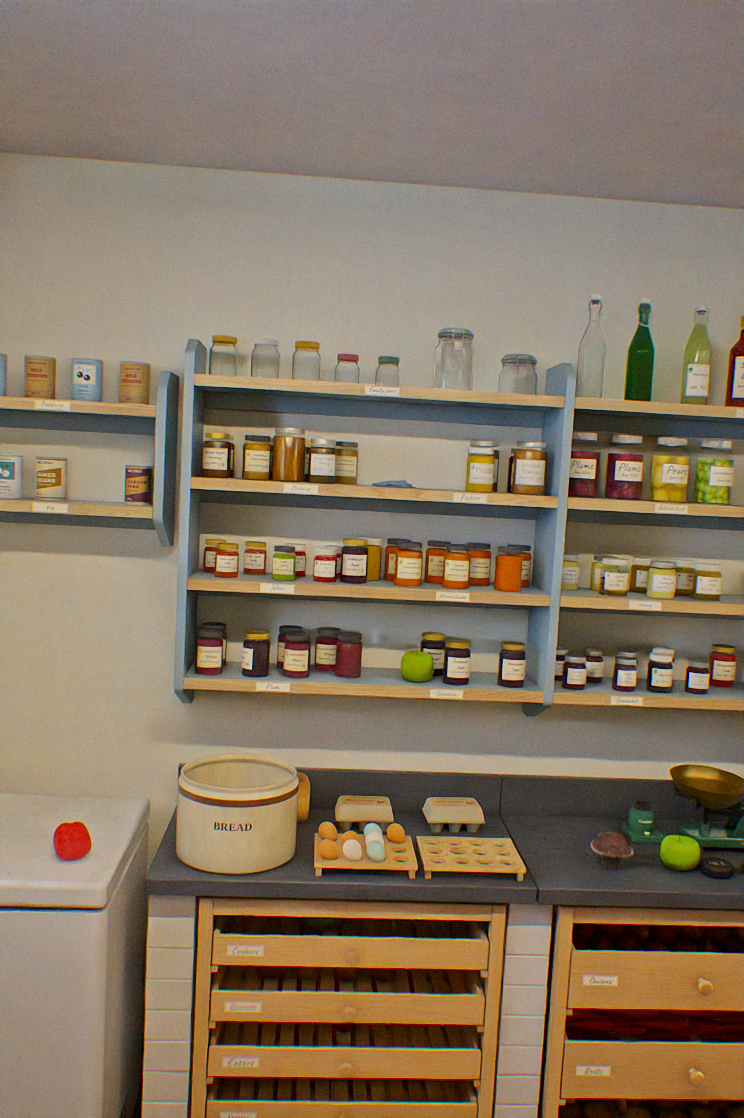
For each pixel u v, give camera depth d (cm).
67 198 246.7
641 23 158.0
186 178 248.1
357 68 181.8
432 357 256.8
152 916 221.0
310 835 244.8
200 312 251.7
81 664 258.9
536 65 176.2
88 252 248.4
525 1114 231.6
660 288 258.9
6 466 241.6
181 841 223.8
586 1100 258.8
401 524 260.8
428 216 253.0
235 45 174.7
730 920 227.8
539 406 237.4
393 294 254.5
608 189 247.4
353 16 161.1
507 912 227.1
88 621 257.9
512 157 227.0
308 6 158.5
